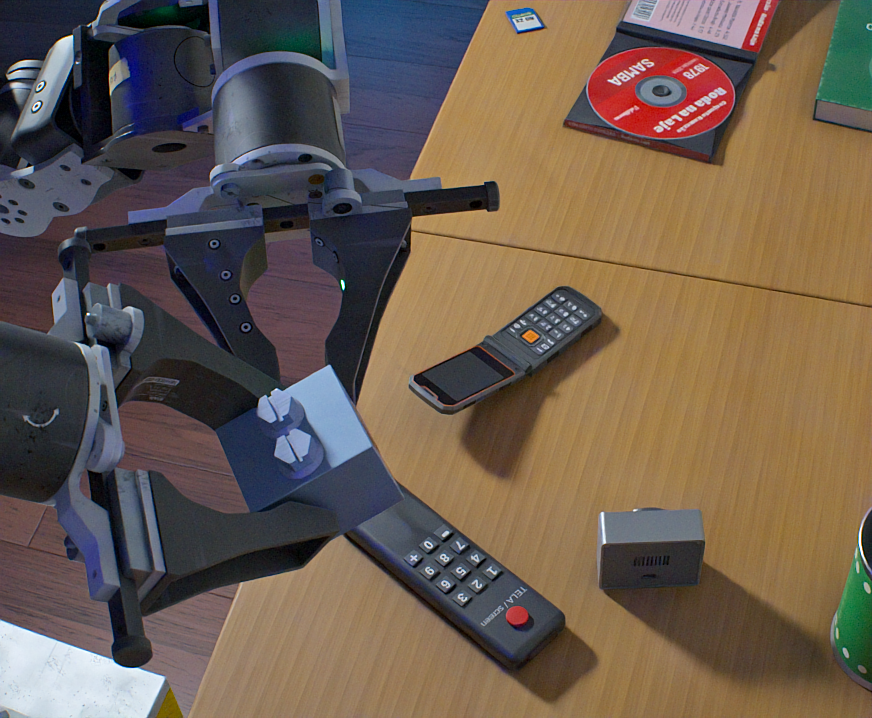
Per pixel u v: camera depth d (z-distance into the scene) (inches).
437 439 37.37
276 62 24.23
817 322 40.29
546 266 41.51
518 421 37.81
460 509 35.95
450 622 33.81
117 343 19.88
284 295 84.19
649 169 44.32
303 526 20.20
